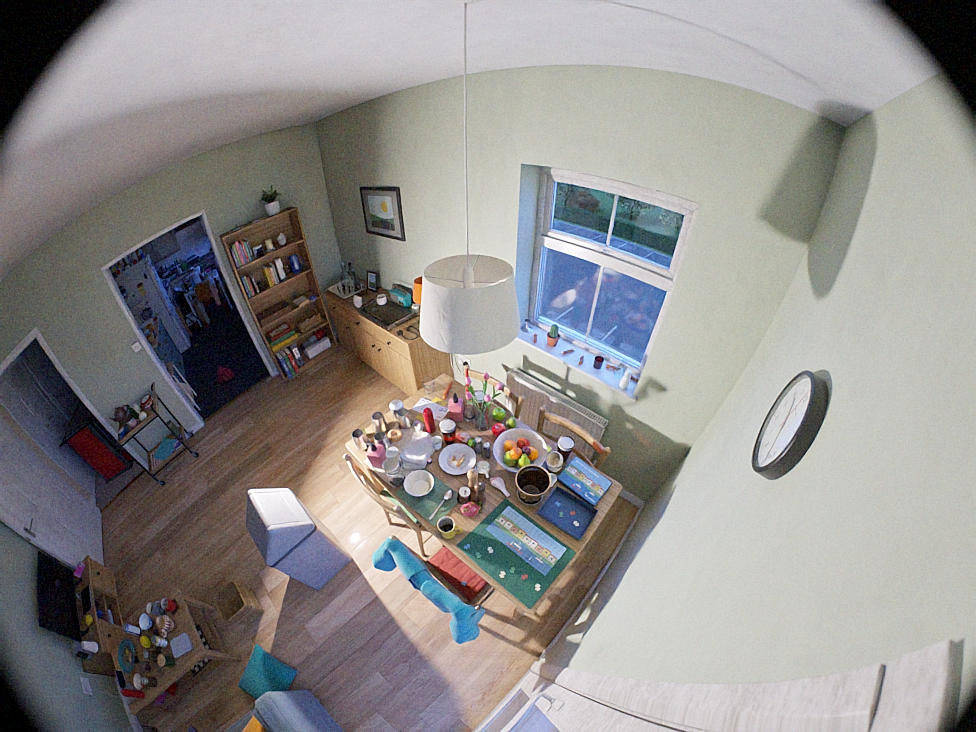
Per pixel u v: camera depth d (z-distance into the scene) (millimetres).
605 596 1367
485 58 866
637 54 601
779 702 138
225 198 1904
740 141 705
